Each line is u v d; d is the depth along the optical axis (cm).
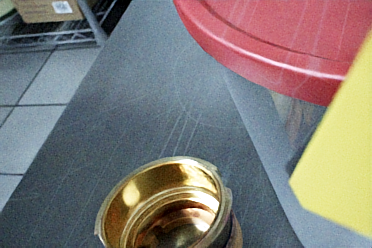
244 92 30.5
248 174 26.5
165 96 32.5
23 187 31.0
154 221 25.5
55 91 205.5
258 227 24.2
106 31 223.0
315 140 5.2
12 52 236.0
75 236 27.3
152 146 29.9
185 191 25.4
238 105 29.9
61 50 224.1
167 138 30.0
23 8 203.2
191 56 34.3
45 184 30.6
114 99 33.8
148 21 38.7
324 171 5.3
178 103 31.7
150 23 38.4
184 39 35.8
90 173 30.0
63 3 194.2
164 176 25.0
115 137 31.4
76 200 28.9
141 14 39.6
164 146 29.6
